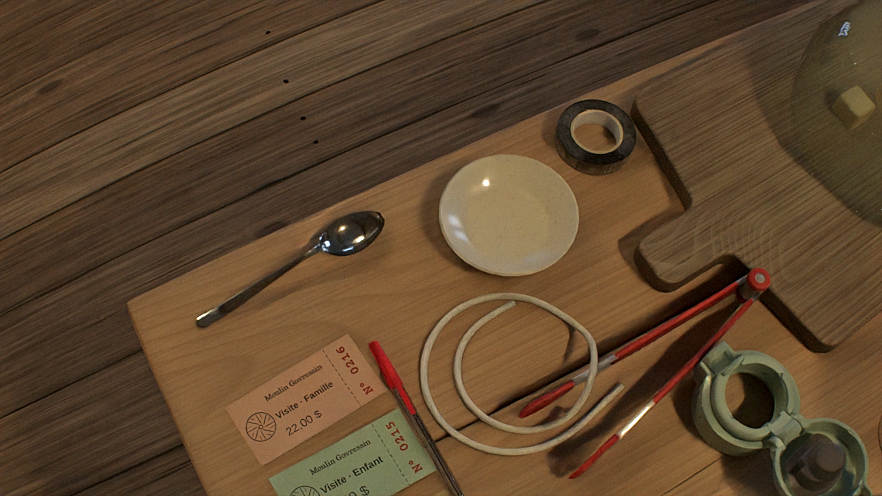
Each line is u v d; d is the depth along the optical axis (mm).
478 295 548
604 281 552
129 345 1492
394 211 573
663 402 518
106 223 1594
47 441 1415
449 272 555
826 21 623
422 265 557
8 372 1467
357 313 543
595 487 497
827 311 520
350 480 499
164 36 1781
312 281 552
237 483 498
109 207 1608
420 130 1674
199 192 1620
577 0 1817
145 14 1812
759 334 536
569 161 582
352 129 1676
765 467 499
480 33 1775
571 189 580
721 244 540
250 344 535
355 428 513
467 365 529
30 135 1682
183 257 1563
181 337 536
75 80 1738
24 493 1373
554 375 527
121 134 1677
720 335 510
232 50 1761
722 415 481
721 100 587
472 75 1729
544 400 505
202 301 547
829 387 520
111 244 1575
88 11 1822
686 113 582
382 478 499
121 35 1789
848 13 628
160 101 1709
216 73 1737
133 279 1545
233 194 1617
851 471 461
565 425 513
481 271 555
